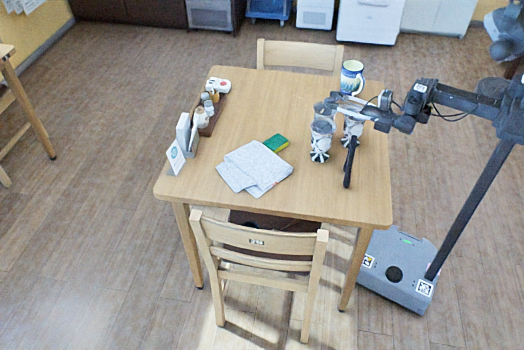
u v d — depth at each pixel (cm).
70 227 206.9
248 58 323.4
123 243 200.4
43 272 188.9
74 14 356.1
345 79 158.3
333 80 175.7
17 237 202.4
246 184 130.3
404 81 302.3
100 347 165.2
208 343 166.8
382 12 312.6
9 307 176.8
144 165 238.5
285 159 141.1
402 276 169.7
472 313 176.7
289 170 134.5
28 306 177.2
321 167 138.5
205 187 131.7
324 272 190.1
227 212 214.6
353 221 122.9
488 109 114.7
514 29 88.4
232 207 127.9
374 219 123.2
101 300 179.4
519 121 106.9
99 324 171.9
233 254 127.9
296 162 140.1
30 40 312.8
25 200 219.1
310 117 157.6
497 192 226.0
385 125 126.0
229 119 156.3
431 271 166.0
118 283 185.3
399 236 185.6
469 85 299.3
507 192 226.0
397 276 169.7
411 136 258.7
